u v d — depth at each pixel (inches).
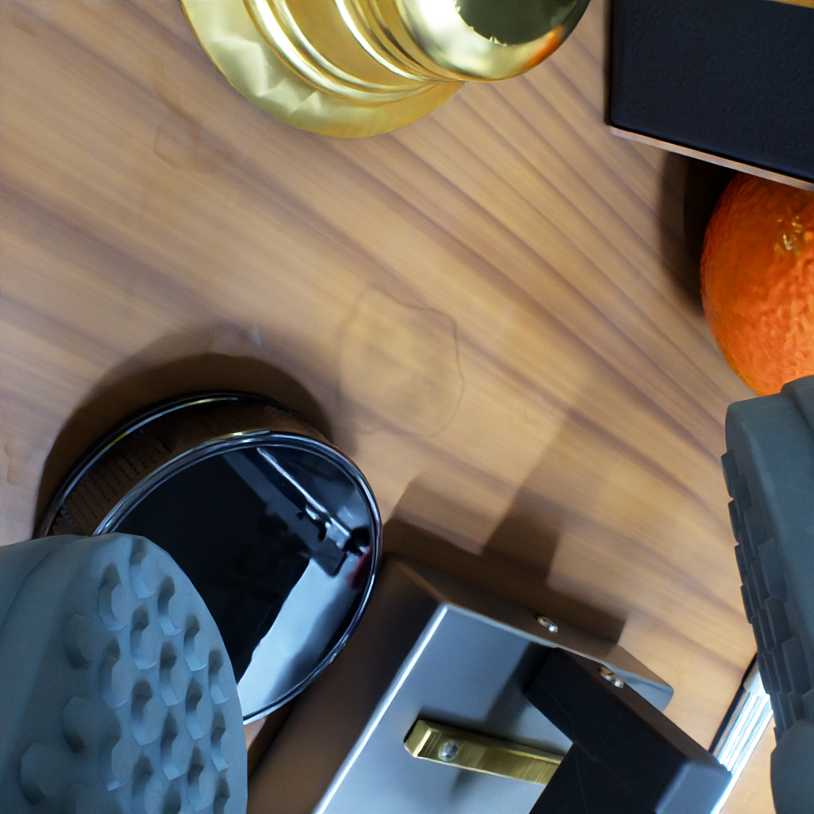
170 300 8.00
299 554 8.56
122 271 7.70
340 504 8.60
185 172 7.68
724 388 12.35
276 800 10.01
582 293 10.43
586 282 10.40
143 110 7.34
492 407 10.34
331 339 8.96
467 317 9.72
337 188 8.43
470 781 10.77
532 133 9.32
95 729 2.39
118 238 7.59
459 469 10.41
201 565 8.05
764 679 2.72
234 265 8.19
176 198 7.72
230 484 7.92
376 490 9.91
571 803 9.85
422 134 8.69
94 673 2.49
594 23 9.24
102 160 7.31
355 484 8.60
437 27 6.23
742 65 8.12
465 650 9.92
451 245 9.29
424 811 10.53
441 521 10.55
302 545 8.54
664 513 12.64
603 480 11.74
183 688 2.84
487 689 10.34
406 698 9.71
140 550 2.83
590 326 10.68
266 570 8.43
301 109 7.75
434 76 6.79
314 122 7.89
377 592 10.12
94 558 2.59
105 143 7.28
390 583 10.05
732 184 10.15
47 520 7.95
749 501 2.30
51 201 7.23
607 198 10.13
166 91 7.38
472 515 10.77
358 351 9.17
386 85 7.57
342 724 9.81
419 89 7.92
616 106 9.46
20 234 7.20
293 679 9.06
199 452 7.65
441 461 10.24
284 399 8.93
